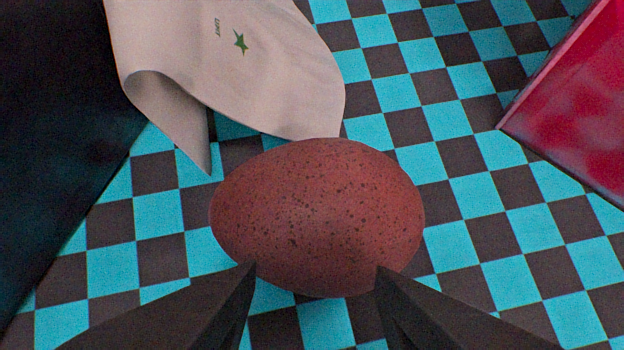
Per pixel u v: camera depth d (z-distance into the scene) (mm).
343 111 218
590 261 193
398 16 243
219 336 92
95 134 169
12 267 156
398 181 147
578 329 182
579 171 201
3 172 134
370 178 141
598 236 198
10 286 159
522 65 233
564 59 167
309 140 156
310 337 176
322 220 135
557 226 199
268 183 143
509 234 196
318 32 236
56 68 137
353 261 138
